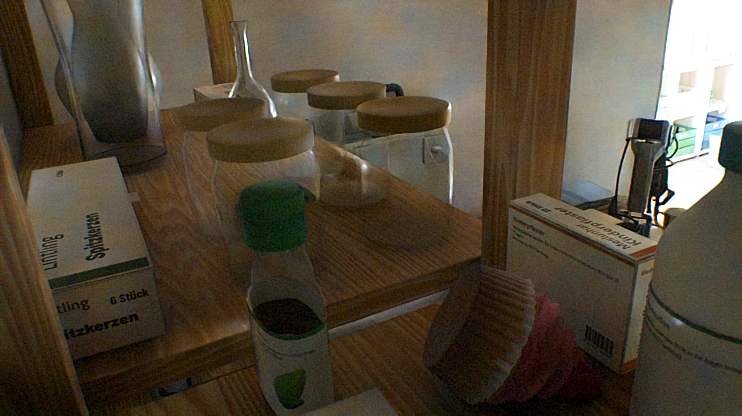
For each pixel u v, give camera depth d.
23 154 0.742
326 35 1.621
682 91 5.376
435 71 1.836
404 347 0.320
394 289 0.389
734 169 0.189
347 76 1.693
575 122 2.223
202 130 0.423
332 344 0.325
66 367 0.264
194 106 0.451
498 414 0.268
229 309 0.365
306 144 0.361
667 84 4.969
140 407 0.283
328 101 0.470
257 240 0.231
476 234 0.452
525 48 0.335
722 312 0.190
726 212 0.194
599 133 2.311
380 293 0.384
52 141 0.799
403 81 1.791
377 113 0.398
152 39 1.406
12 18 0.830
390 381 0.293
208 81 1.503
